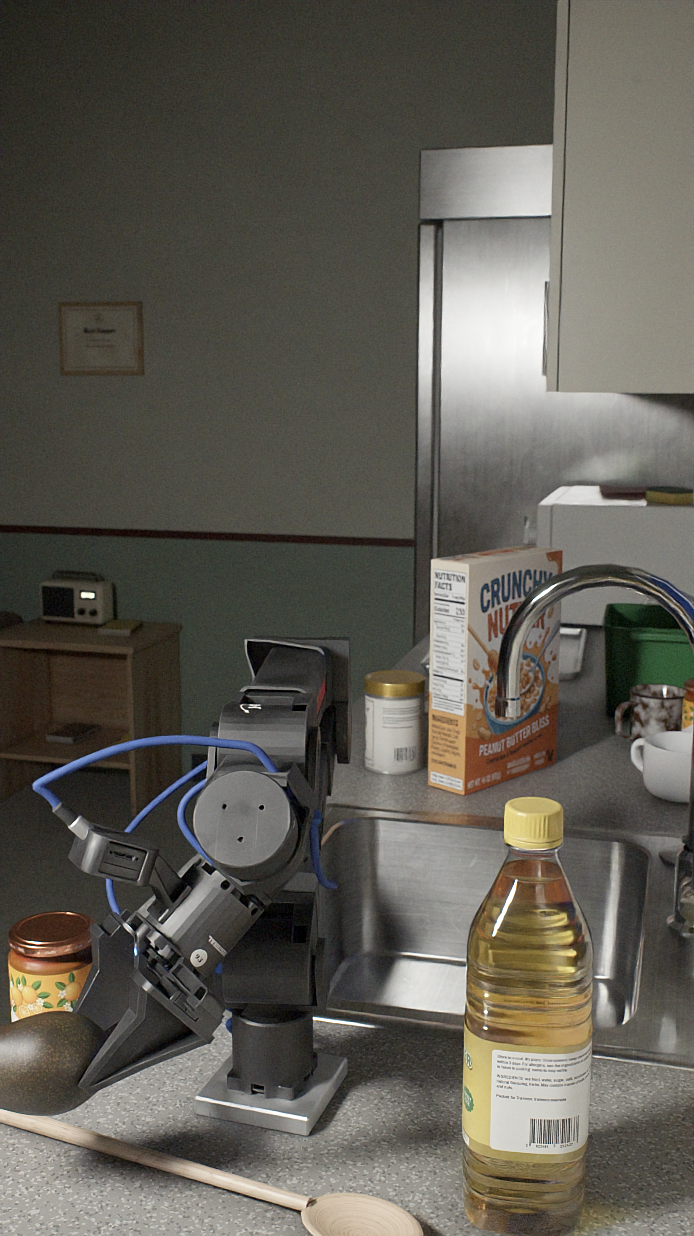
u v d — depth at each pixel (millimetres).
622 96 1950
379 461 4268
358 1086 988
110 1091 981
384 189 4104
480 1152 808
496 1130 800
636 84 1942
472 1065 803
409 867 1579
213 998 776
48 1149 907
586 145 1976
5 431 4604
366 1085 990
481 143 4002
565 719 2042
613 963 1521
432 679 1682
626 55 1938
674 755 1619
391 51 4022
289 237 4211
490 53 3947
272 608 4460
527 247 3173
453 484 3327
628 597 2717
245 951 910
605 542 2709
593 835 1521
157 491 4493
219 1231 821
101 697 4679
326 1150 907
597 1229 823
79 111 4319
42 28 4301
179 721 4608
